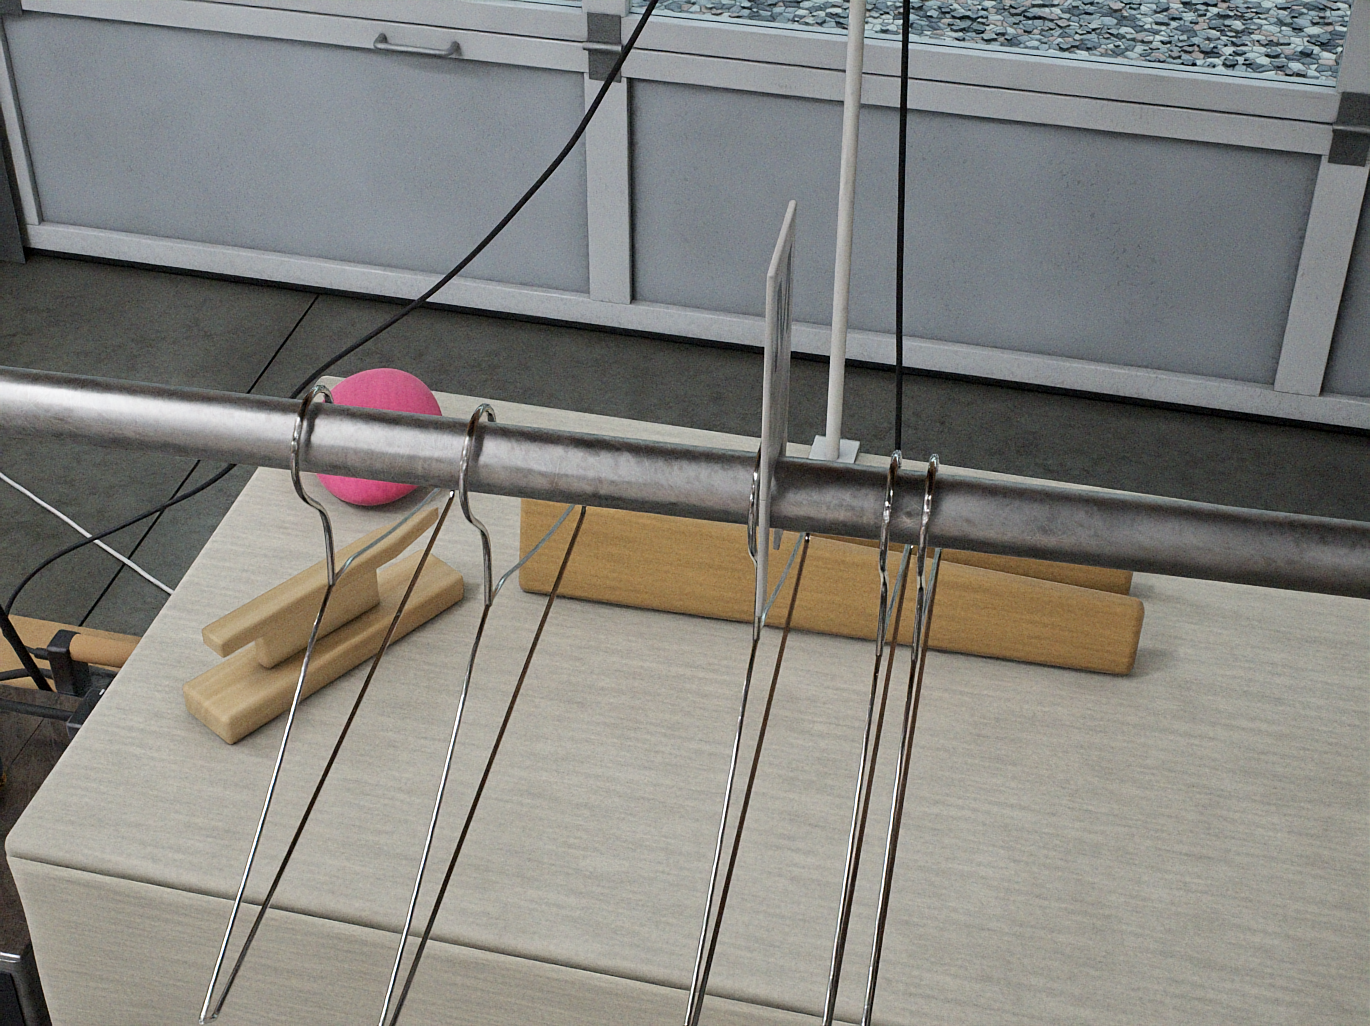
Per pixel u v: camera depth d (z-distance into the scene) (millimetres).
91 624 3463
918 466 2352
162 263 4316
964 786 1958
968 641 2084
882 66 3667
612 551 2123
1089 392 3953
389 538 2083
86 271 4341
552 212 4035
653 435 2400
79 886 1904
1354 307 3738
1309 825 1917
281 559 2225
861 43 2051
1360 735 2010
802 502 898
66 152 4235
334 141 4062
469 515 928
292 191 4155
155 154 4184
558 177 3985
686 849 1896
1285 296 3758
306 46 3953
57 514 3687
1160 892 1854
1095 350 3919
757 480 893
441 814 1931
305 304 4239
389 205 4118
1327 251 3666
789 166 3850
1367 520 3673
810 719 2029
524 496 928
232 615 1991
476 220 4089
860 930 1821
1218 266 3756
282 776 1970
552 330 4161
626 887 1860
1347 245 3650
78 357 4089
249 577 2201
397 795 1950
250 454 941
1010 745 2000
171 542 3633
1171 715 2032
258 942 1887
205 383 4017
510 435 922
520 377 4030
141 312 4217
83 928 1940
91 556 3603
